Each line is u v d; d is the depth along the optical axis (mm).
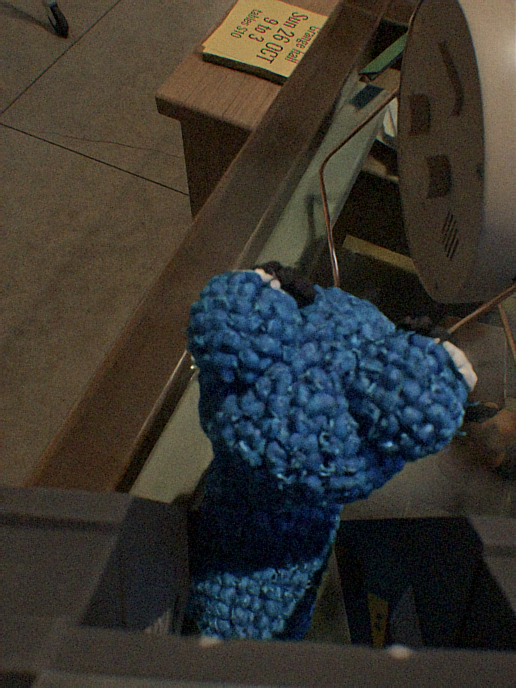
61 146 1533
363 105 290
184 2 1908
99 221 1407
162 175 1498
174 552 95
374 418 77
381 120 299
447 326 416
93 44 1762
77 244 1367
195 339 83
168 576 89
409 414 74
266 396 81
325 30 314
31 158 1501
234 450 84
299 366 81
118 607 56
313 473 80
